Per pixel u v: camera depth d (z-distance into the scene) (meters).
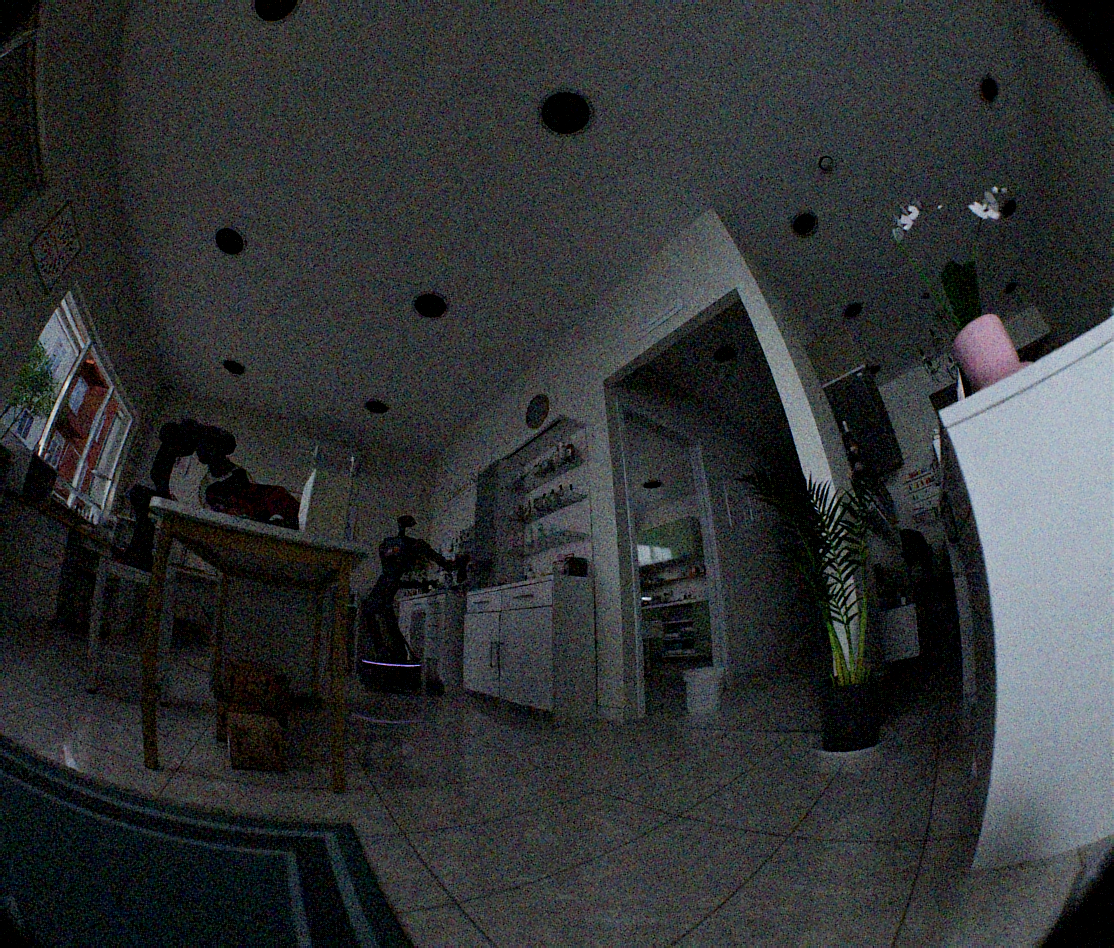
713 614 2.739
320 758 1.003
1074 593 0.152
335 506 1.118
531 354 3.586
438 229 2.303
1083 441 0.164
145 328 2.528
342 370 3.668
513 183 2.010
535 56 1.248
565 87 1.420
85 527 1.793
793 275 2.483
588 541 2.460
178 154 1.244
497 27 1.081
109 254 1.478
